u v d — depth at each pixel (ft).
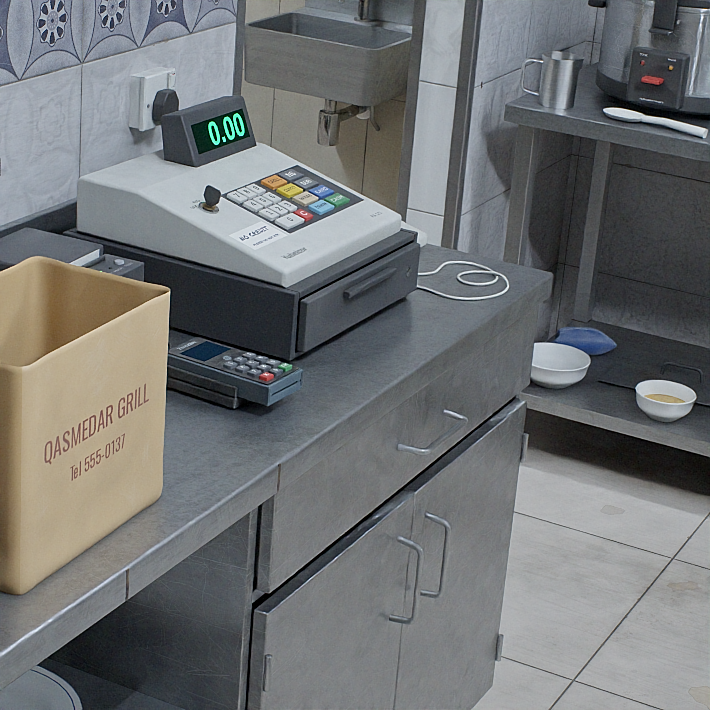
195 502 6.742
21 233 8.114
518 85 14.109
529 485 13.990
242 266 8.074
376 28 15.759
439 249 9.751
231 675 7.525
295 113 16.765
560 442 14.792
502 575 10.066
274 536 7.299
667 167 15.236
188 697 7.673
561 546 13.083
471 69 13.186
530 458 14.456
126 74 9.217
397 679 8.971
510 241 13.648
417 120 13.508
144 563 6.340
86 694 7.746
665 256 15.481
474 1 13.006
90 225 8.431
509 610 12.159
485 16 13.196
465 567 9.476
